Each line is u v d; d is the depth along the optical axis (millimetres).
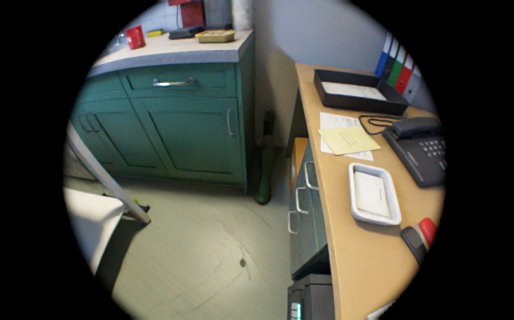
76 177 1297
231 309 757
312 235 517
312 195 557
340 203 321
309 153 639
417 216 295
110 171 1291
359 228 286
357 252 259
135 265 873
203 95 671
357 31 826
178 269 875
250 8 732
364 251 259
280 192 1217
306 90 661
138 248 939
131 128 846
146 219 1010
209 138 851
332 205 319
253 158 1448
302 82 717
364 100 525
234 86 632
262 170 1148
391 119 534
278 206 1142
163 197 1185
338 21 807
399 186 346
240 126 768
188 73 614
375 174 349
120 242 955
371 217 268
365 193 317
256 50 985
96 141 936
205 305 765
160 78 634
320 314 419
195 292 803
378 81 680
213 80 629
